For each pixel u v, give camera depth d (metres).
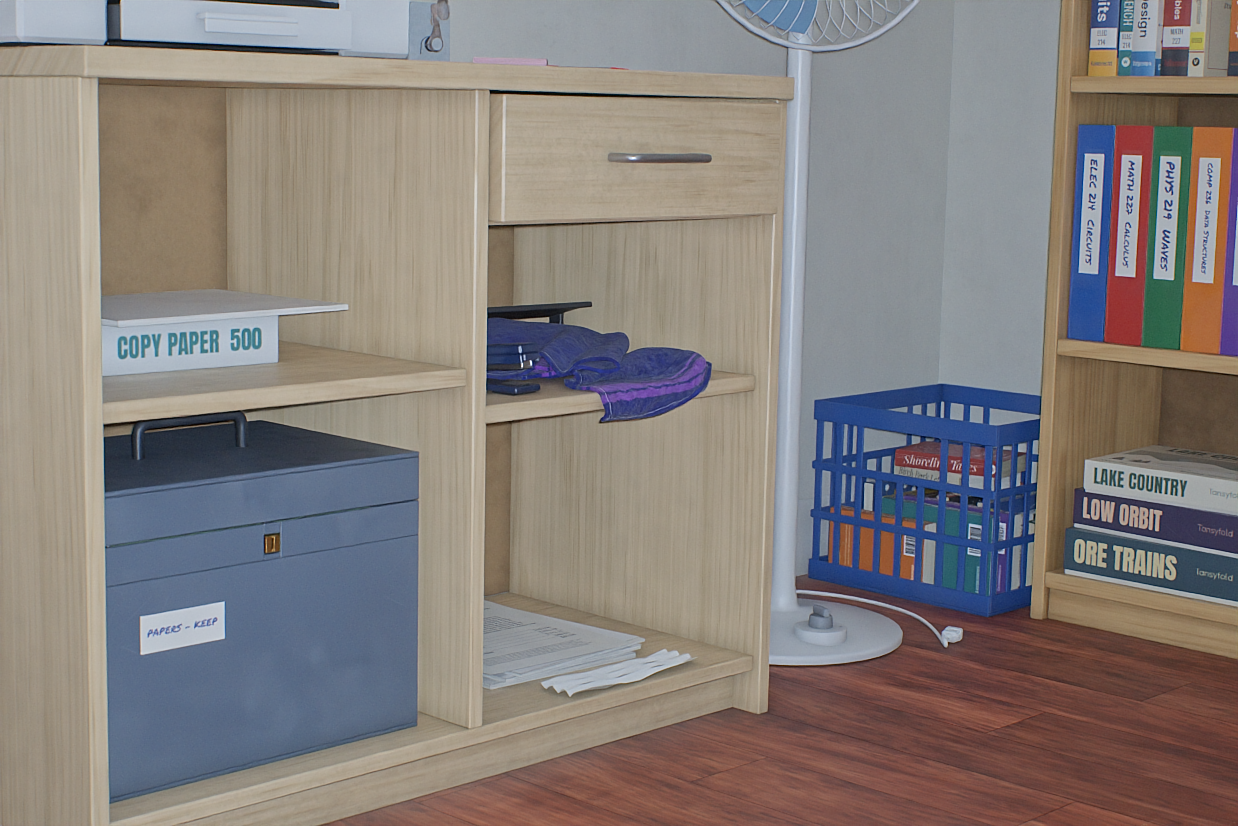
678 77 2.155
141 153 2.209
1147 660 2.673
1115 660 2.670
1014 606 2.935
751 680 2.394
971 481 3.070
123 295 2.105
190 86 2.244
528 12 2.614
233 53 1.755
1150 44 2.715
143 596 1.830
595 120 2.077
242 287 2.286
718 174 2.220
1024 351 3.230
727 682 2.407
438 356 2.058
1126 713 2.429
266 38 1.860
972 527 2.940
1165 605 2.740
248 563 1.910
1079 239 2.807
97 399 1.710
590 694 2.212
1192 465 2.795
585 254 2.526
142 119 2.205
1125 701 2.480
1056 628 2.834
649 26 2.774
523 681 2.254
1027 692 2.511
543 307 2.436
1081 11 2.771
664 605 2.484
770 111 2.270
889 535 3.009
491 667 2.255
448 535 2.072
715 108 2.204
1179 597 2.730
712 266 2.380
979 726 2.364
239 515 1.895
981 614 2.895
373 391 1.947
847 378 3.178
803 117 2.650
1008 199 3.226
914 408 3.313
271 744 1.953
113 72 1.674
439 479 2.074
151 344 1.939
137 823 1.800
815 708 2.423
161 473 1.890
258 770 1.933
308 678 1.976
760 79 2.248
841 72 3.080
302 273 2.206
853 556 3.050
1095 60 2.781
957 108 3.279
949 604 2.933
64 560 1.748
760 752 2.250
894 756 2.246
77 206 1.683
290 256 2.218
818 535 3.094
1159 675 2.601
